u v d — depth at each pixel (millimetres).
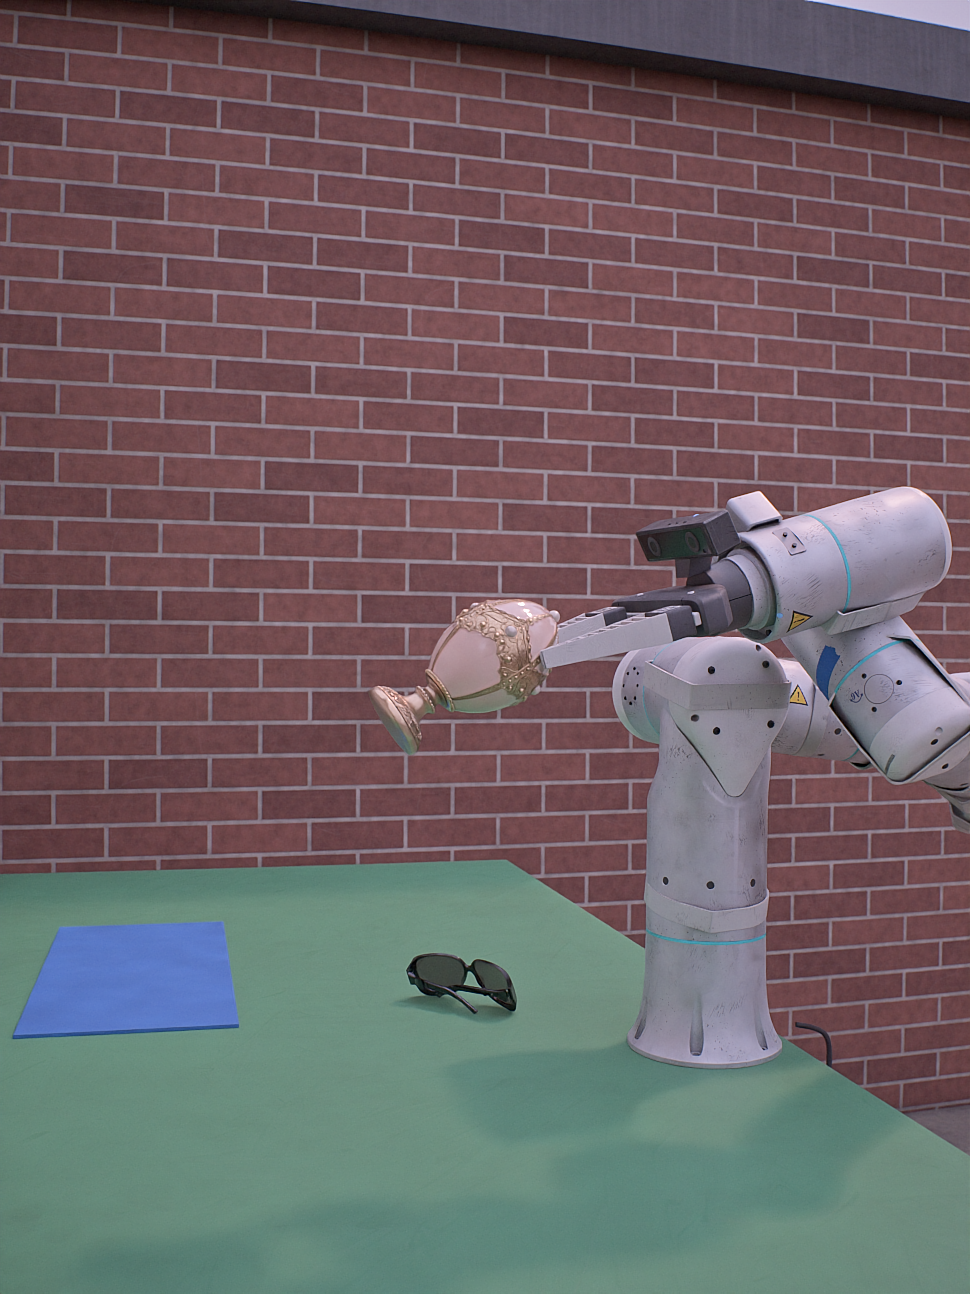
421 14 2802
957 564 3283
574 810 2996
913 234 3252
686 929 1227
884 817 3222
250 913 1905
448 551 2915
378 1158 982
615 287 3027
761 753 1224
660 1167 967
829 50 3080
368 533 2865
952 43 3178
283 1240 839
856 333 3204
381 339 2874
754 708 1215
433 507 2906
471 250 2931
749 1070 1197
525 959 1635
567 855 2991
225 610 2779
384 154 2876
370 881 2182
